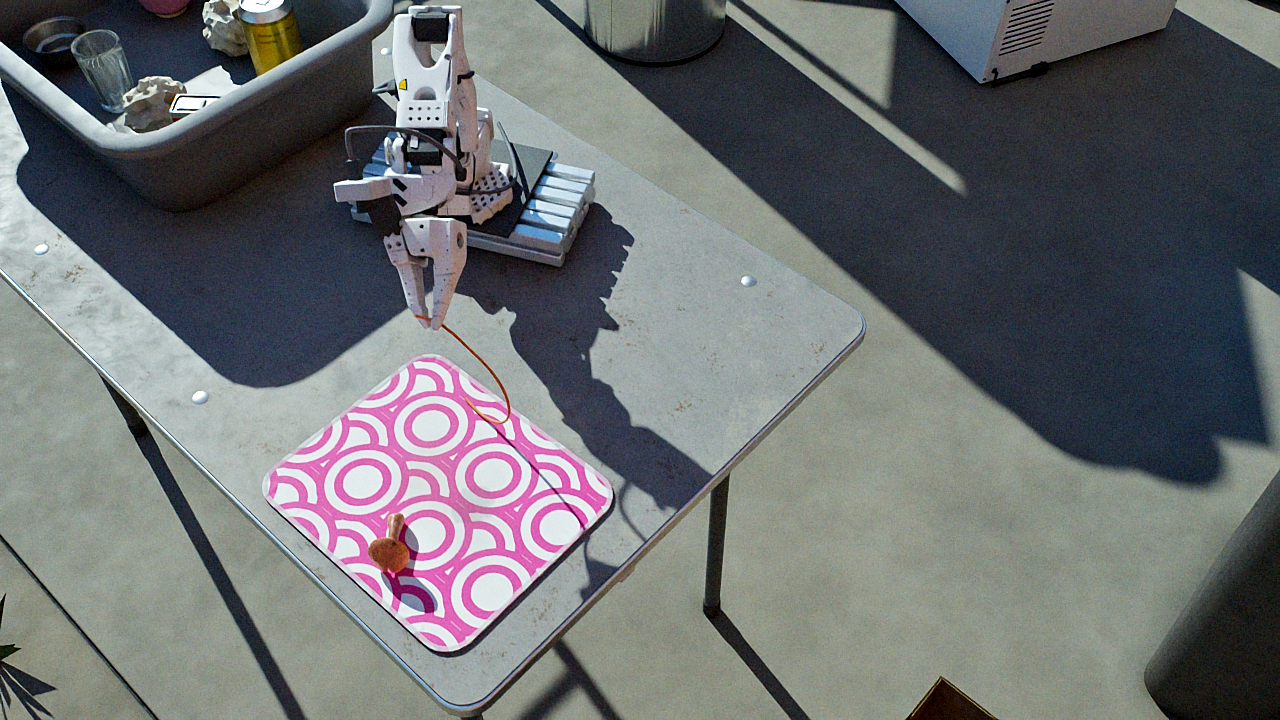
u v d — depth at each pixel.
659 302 1.236
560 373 1.173
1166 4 2.734
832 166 2.484
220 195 1.327
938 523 1.918
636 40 2.648
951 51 2.716
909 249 2.326
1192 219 2.388
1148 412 2.068
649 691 1.728
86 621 1.793
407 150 1.021
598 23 2.679
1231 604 1.464
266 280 1.253
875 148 2.523
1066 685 1.739
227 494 1.080
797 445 2.016
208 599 1.819
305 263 1.269
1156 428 2.046
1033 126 2.575
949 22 2.687
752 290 1.249
